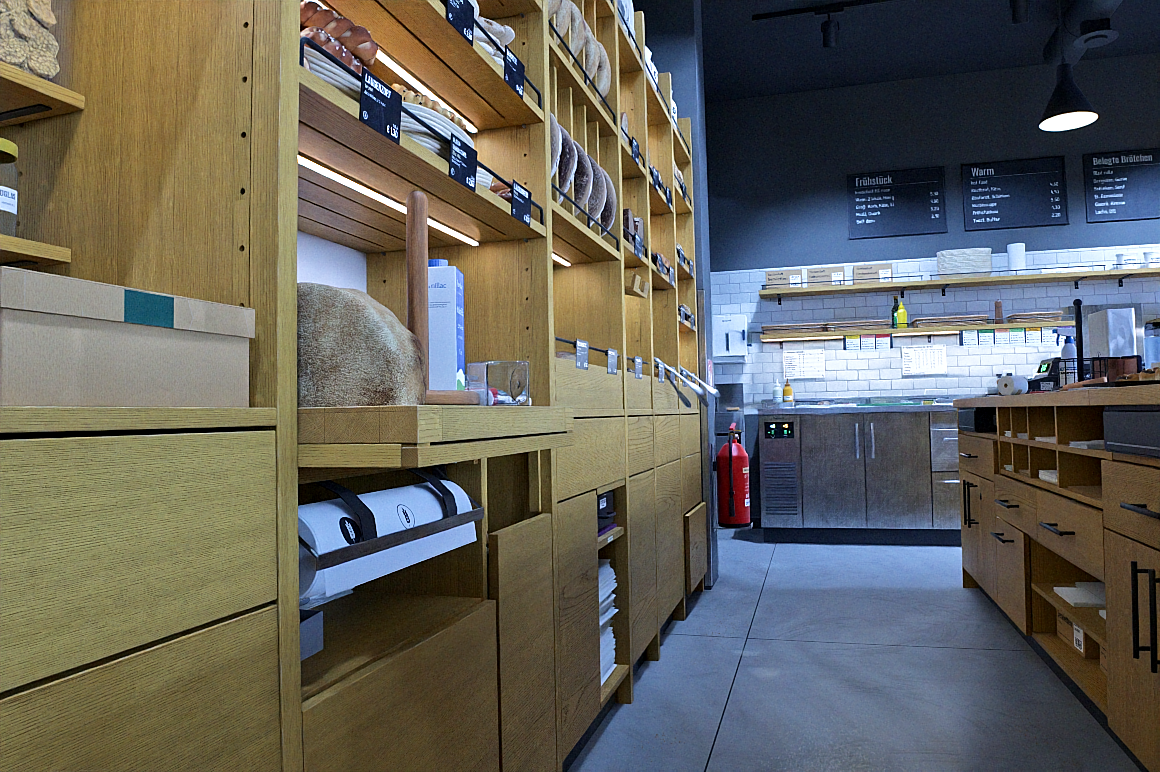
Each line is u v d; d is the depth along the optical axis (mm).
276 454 853
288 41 887
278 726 832
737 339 5823
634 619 2436
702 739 2087
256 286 869
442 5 1280
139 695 660
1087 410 2243
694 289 3914
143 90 931
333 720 928
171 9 924
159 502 692
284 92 879
